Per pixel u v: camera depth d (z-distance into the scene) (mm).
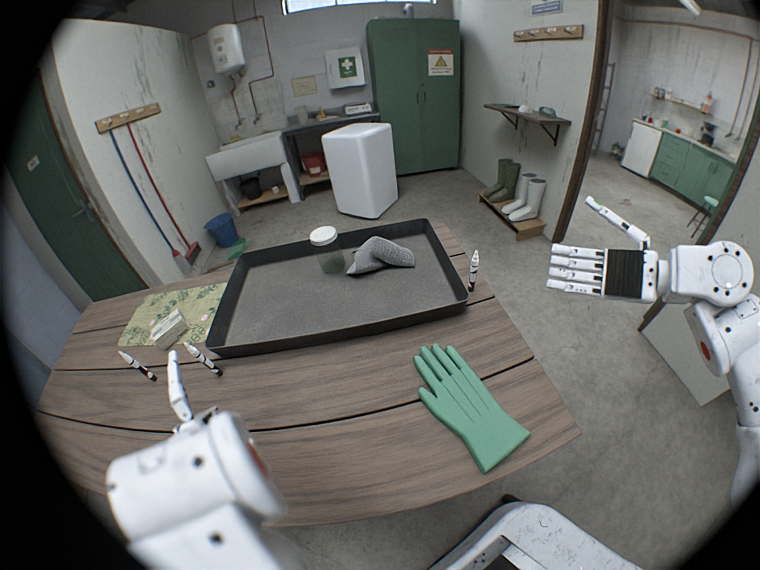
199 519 55
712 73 1666
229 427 107
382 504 261
